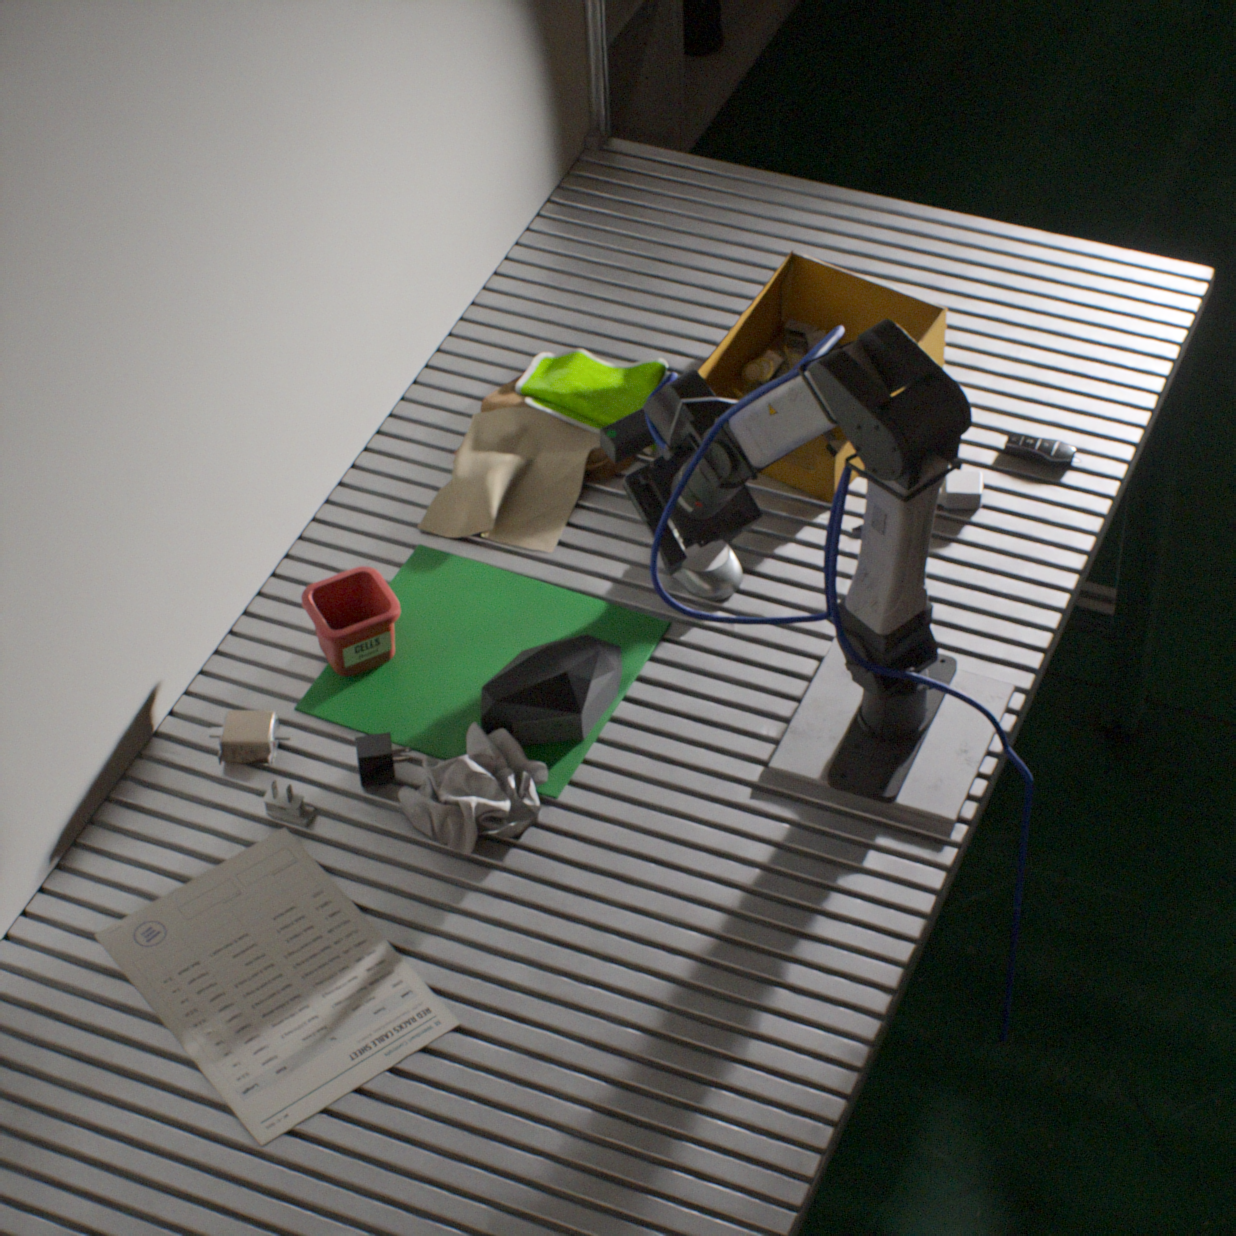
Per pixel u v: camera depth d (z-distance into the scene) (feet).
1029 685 8.875
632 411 9.808
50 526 7.940
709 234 10.681
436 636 9.132
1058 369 10.021
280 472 9.264
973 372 10.015
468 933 8.231
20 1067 7.968
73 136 7.524
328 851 8.486
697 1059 7.866
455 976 8.116
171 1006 8.076
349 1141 7.712
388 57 9.228
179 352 8.395
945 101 15.600
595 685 8.736
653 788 8.619
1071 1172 10.447
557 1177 7.598
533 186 10.717
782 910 8.246
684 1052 7.885
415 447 9.839
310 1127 7.751
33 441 7.734
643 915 8.294
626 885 8.340
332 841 8.533
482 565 9.370
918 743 8.628
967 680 8.862
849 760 8.588
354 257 9.376
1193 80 15.651
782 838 8.450
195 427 8.615
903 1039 10.924
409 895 8.375
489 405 9.900
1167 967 11.128
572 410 9.832
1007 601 9.155
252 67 8.367
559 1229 7.517
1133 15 16.158
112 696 8.555
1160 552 11.254
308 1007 8.053
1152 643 11.762
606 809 8.564
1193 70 15.723
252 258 8.683
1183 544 12.906
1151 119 15.392
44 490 7.857
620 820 8.534
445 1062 7.894
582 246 10.656
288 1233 7.527
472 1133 7.762
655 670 8.990
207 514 8.842
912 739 8.635
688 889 8.319
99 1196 7.624
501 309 10.410
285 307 8.986
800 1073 7.816
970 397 9.914
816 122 15.503
